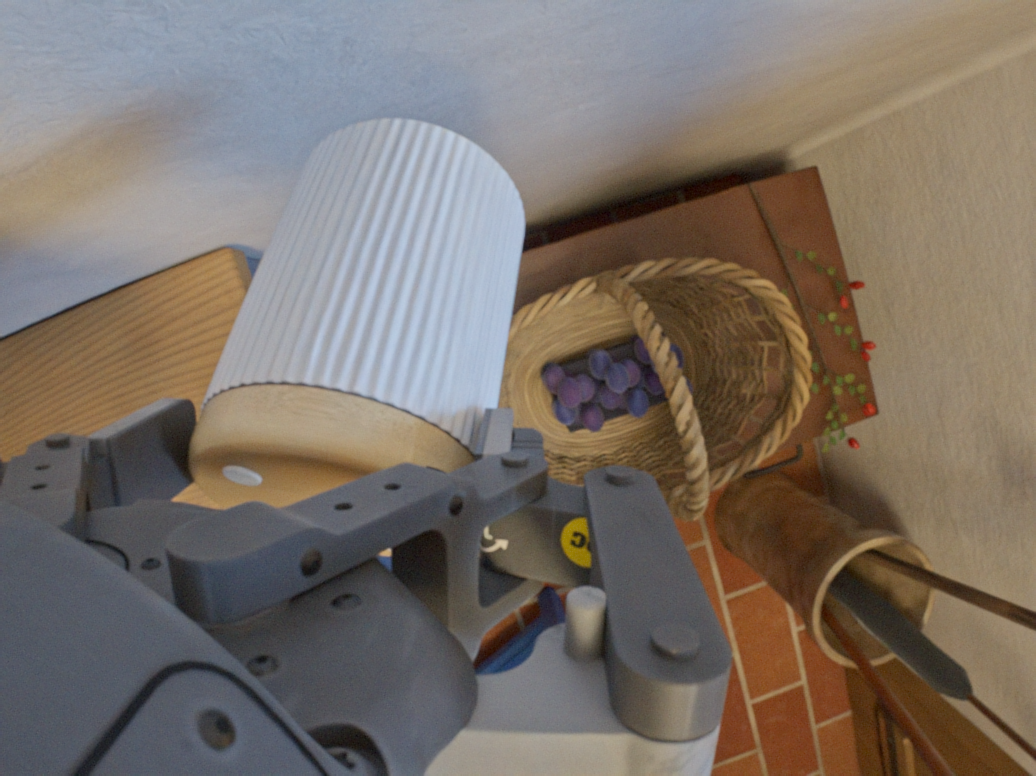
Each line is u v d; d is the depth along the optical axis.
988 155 0.671
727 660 0.063
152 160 0.268
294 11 0.191
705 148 0.826
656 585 0.077
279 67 0.228
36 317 0.470
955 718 1.057
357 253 0.156
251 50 0.206
